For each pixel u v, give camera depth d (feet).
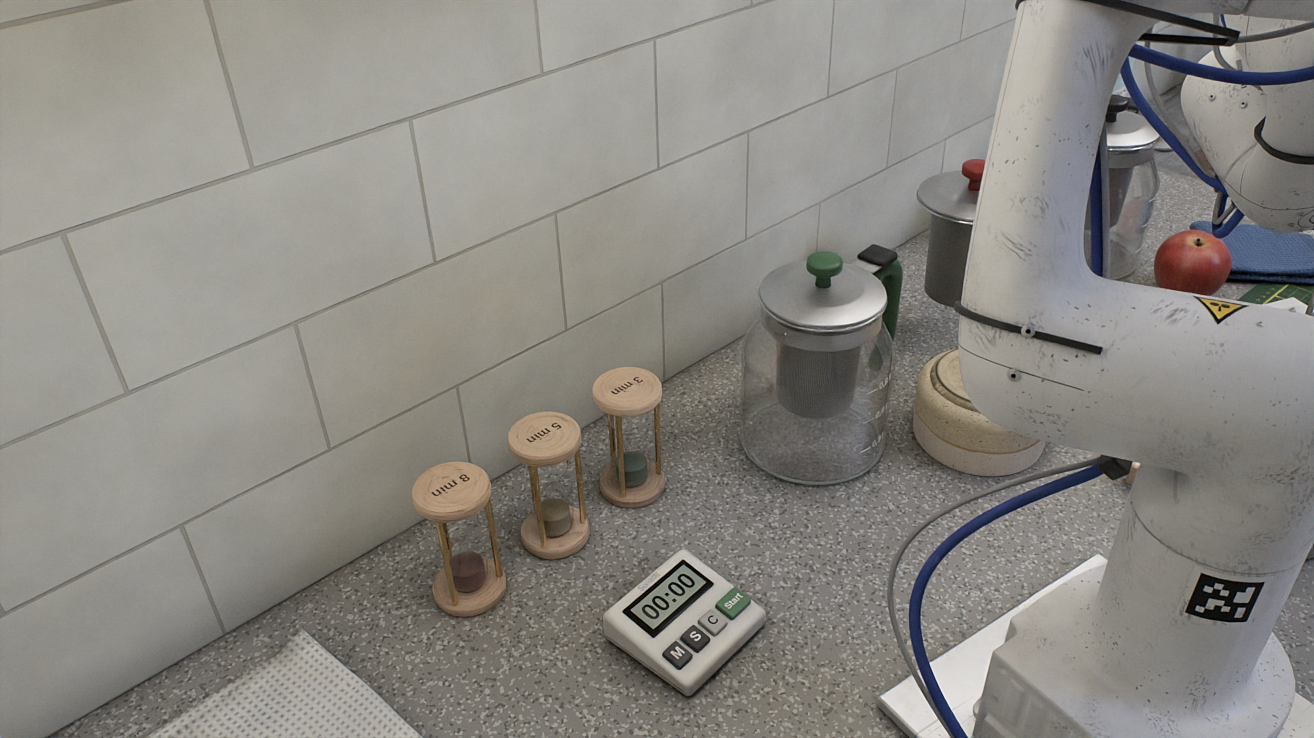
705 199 2.774
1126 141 3.132
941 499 2.560
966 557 2.401
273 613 2.316
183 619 2.173
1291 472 1.427
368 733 2.015
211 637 2.243
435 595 2.310
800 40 2.772
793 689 2.117
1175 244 3.173
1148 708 1.734
